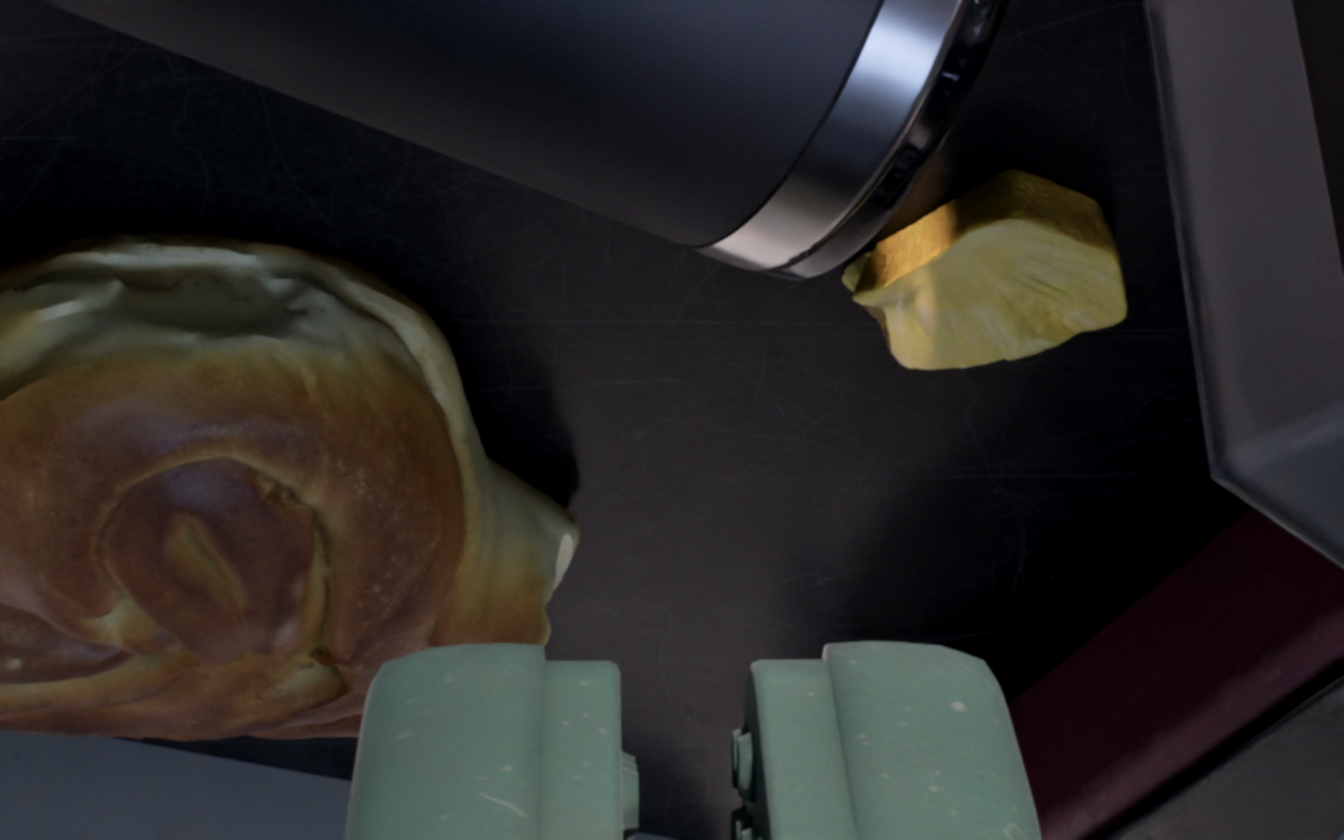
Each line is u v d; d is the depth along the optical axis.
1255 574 0.506
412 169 0.452
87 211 0.461
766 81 0.305
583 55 0.302
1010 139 0.448
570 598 0.579
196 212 0.461
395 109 0.314
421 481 0.475
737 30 0.301
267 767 0.648
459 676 0.114
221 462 0.452
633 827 0.110
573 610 0.584
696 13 0.299
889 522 0.554
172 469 0.451
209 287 0.460
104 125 0.441
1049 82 0.436
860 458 0.533
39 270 0.454
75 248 0.455
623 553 0.563
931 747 0.109
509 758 0.108
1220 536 0.520
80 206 0.459
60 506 0.453
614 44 0.301
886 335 0.478
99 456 0.445
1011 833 0.105
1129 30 0.425
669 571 0.570
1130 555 0.568
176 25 0.305
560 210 0.463
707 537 0.558
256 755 0.643
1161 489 0.545
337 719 0.523
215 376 0.444
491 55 0.302
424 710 0.112
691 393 0.512
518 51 0.302
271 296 0.459
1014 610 0.587
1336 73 0.273
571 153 0.316
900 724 0.111
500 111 0.310
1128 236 0.472
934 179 0.457
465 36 0.300
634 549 0.562
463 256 0.474
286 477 0.457
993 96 0.439
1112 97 0.439
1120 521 0.556
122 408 0.442
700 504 0.547
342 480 0.462
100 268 0.453
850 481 0.540
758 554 0.565
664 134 0.310
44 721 0.542
